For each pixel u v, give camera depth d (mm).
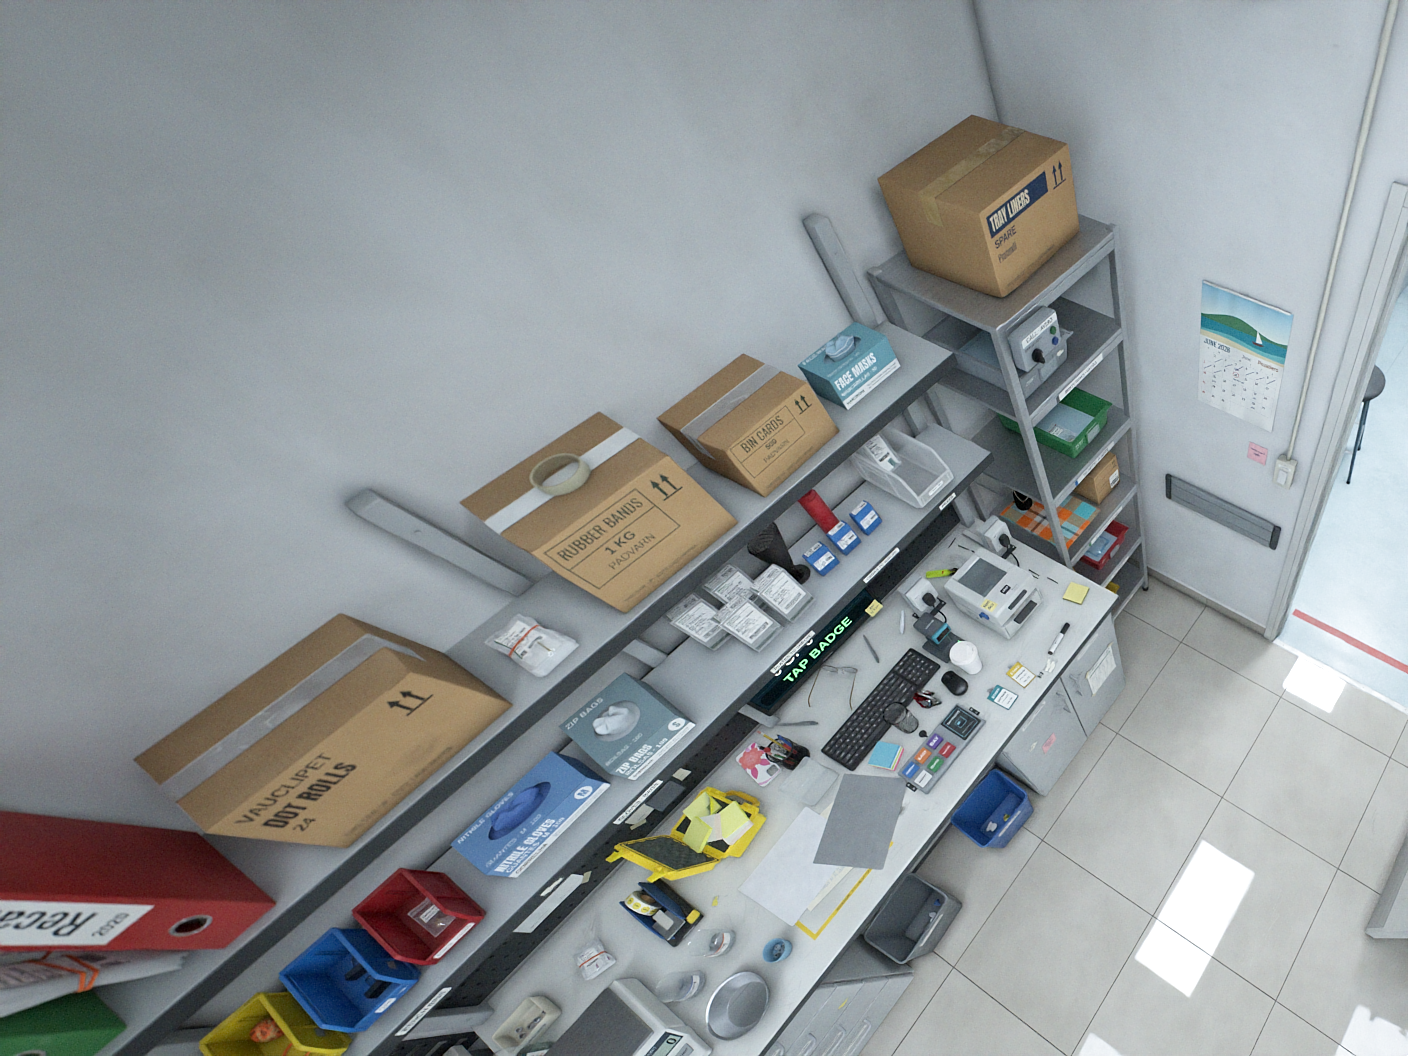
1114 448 2574
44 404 736
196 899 863
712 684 1491
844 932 1681
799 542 1691
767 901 1714
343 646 966
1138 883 2604
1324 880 2615
